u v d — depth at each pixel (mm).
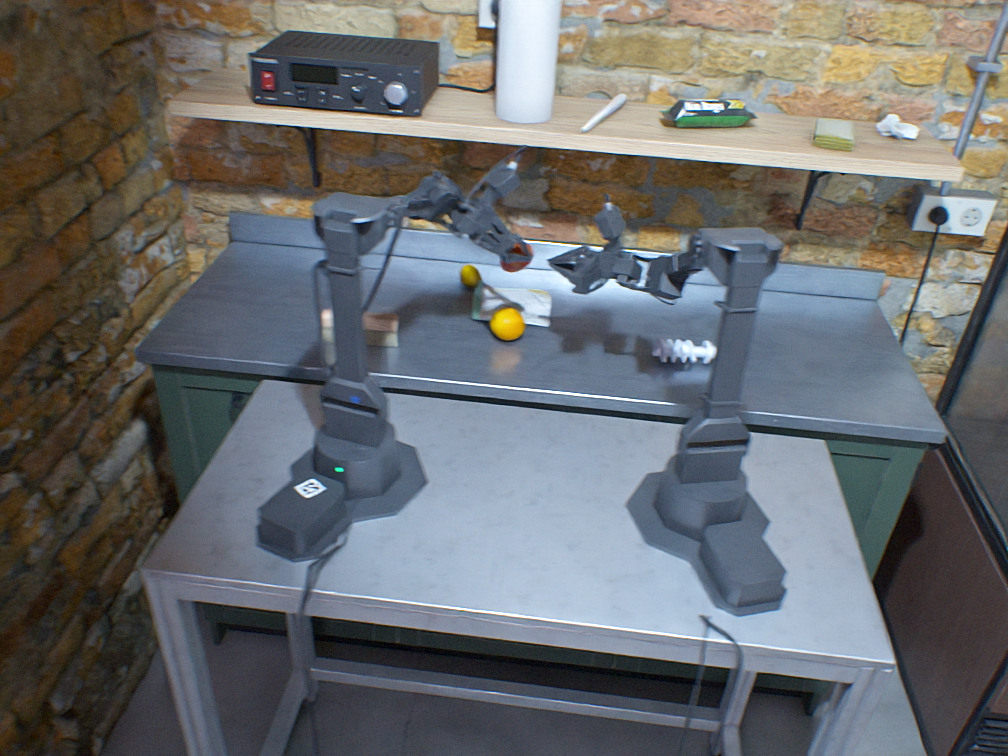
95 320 1753
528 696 1934
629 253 1449
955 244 1947
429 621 1170
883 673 1124
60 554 1733
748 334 1149
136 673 2020
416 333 1750
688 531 1265
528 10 1534
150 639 2101
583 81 1834
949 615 1917
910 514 2174
